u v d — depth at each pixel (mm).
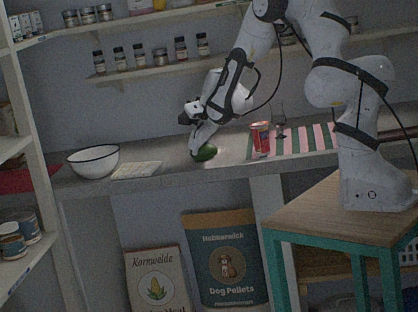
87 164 2278
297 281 2389
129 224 2927
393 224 1615
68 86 2765
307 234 1685
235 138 2529
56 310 2497
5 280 1977
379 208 1703
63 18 2552
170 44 2657
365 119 1705
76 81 2754
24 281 2475
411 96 2601
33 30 2466
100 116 2788
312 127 2478
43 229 2397
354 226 1644
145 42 2667
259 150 2233
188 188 2839
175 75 2670
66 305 2398
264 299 2811
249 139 2473
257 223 2286
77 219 2486
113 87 2742
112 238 2856
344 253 2488
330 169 2734
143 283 2816
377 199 1721
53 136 2843
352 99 1694
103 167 2299
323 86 1648
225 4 2414
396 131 2208
